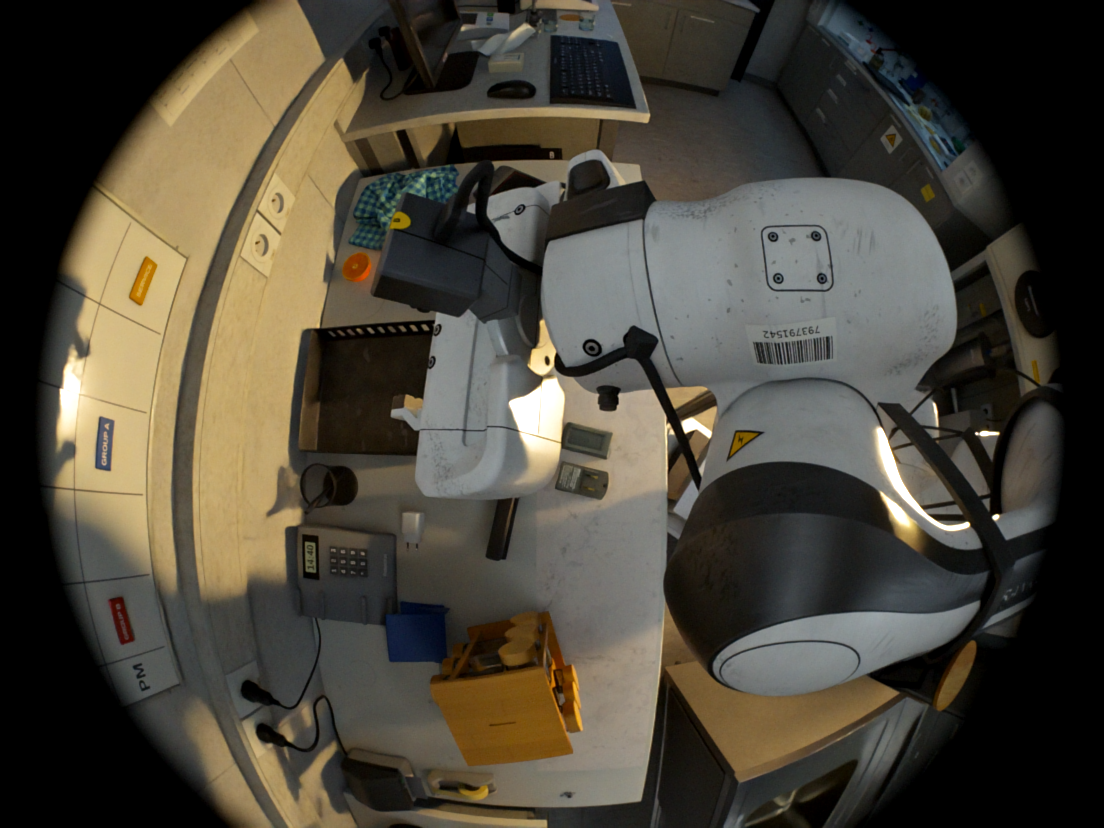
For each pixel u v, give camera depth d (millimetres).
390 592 673
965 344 1131
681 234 130
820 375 135
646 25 1286
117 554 218
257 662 420
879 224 87
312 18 353
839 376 135
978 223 713
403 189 748
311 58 441
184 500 357
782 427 126
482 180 114
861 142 1214
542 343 218
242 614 419
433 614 644
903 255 84
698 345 141
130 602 218
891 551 72
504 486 190
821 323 110
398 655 605
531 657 472
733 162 1710
